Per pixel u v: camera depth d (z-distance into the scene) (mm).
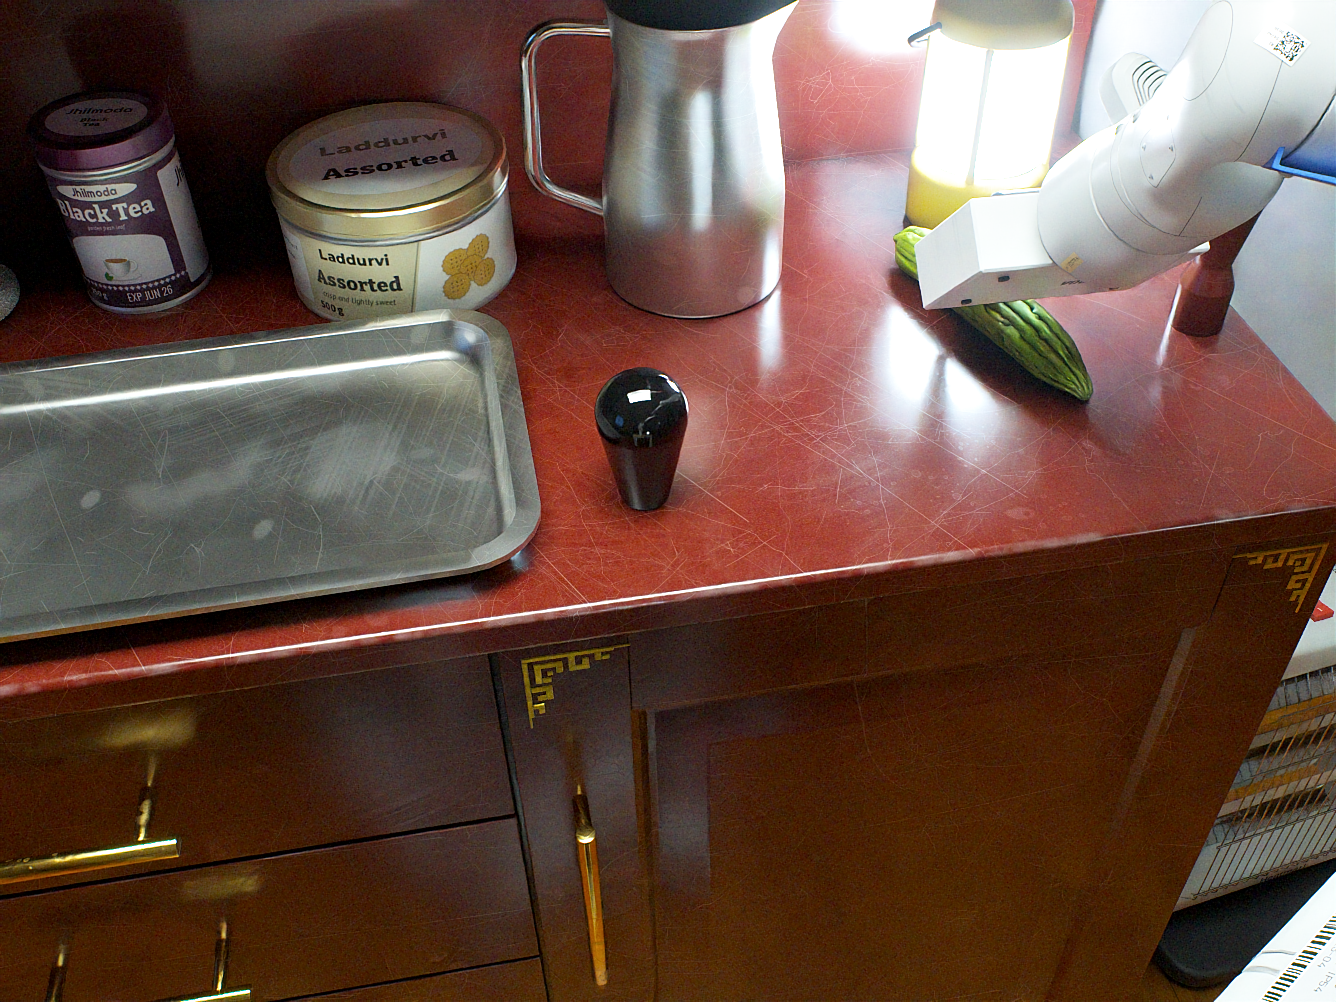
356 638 645
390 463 742
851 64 954
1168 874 976
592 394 788
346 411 778
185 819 728
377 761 723
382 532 699
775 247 844
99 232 821
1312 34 460
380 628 649
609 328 839
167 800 714
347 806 746
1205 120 490
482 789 757
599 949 816
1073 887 977
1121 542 694
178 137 902
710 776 790
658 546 689
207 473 738
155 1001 782
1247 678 819
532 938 877
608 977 846
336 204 794
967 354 811
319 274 828
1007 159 858
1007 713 801
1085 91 1033
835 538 691
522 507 678
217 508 716
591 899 776
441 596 665
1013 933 998
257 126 907
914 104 984
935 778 835
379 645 647
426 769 736
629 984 943
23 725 655
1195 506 704
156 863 750
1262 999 178
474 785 753
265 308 864
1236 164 554
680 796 806
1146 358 804
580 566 679
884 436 753
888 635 728
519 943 879
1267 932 1405
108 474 739
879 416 767
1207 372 792
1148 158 554
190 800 717
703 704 753
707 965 948
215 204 940
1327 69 463
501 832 789
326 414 776
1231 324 829
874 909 935
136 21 846
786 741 780
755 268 834
